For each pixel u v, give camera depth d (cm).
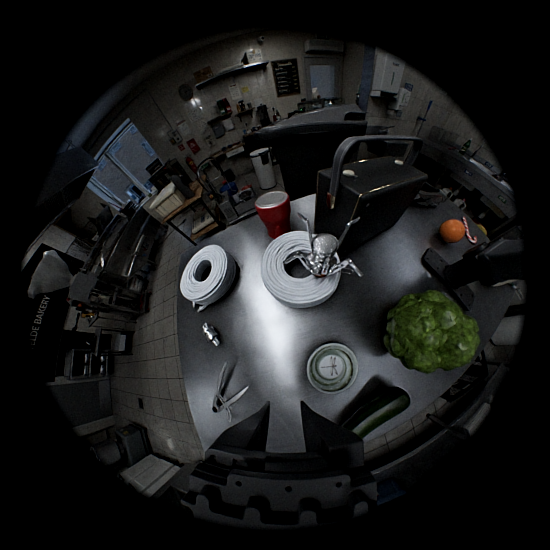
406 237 24.2
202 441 15.7
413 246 22.8
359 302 22.2
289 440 14.2
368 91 35.4
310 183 96.6
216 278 25.6
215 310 29.0
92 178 107.4
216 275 26.1
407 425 42.6
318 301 20.7
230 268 28.2
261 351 23.0
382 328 19.0
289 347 22.2
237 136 188.8
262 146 201.0
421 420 39.5
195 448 65.9
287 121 50.8
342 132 48.0
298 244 24.4
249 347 23.8
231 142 196.9
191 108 107.9
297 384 19.0
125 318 175.9
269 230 30.7
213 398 20.4
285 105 146.4
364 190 12.7
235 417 17.9
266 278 23.0
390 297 20.6
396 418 11.1
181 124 125.7
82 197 106.2
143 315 160.4
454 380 9.1
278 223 27.1
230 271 28.3
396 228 25.9
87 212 136.6
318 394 17.4
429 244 21.5
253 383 20.6
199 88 82.0
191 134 151.0
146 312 154.7
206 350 25.4
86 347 106.0
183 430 76.8
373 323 19.9
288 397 18.3
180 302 33.0
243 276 30.9
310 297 19.8
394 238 25.1
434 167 84.9
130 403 97.5
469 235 17.3
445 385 9.7
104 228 136.1
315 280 20.5
